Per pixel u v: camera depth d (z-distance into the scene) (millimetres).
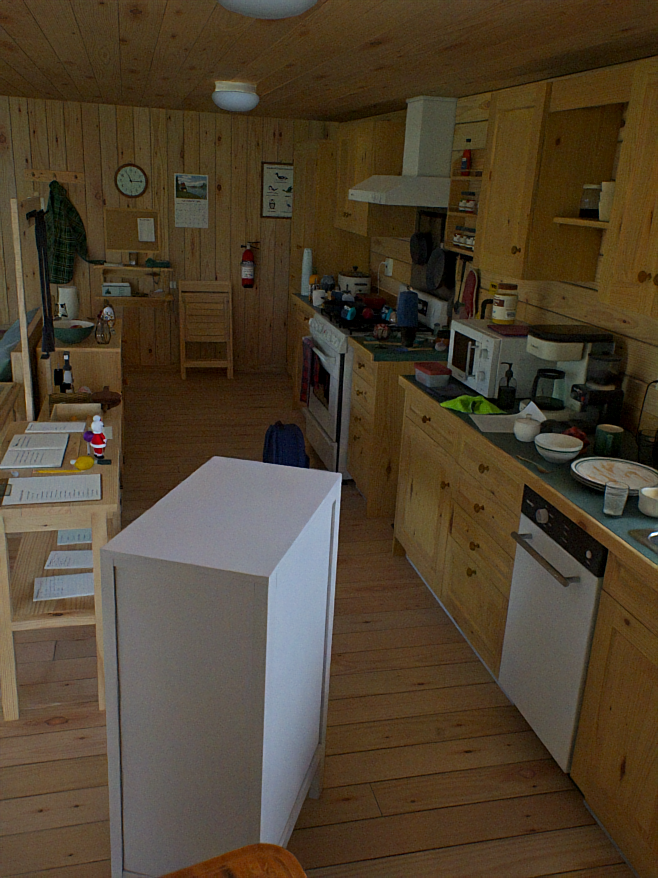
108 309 4658
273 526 1727
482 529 2857
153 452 5101
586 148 2963
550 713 2401
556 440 2608
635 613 1999
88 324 4365
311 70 3597
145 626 1621
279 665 1715
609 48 2684
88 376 4233
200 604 1572
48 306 3551
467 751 2565
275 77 3929
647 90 2316
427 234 4870
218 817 1723
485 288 4104
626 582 2032
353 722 2669
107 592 1612
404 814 2298
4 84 5226
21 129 6250
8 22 2848
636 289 2374
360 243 5991
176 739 1689
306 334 5623
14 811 2241
